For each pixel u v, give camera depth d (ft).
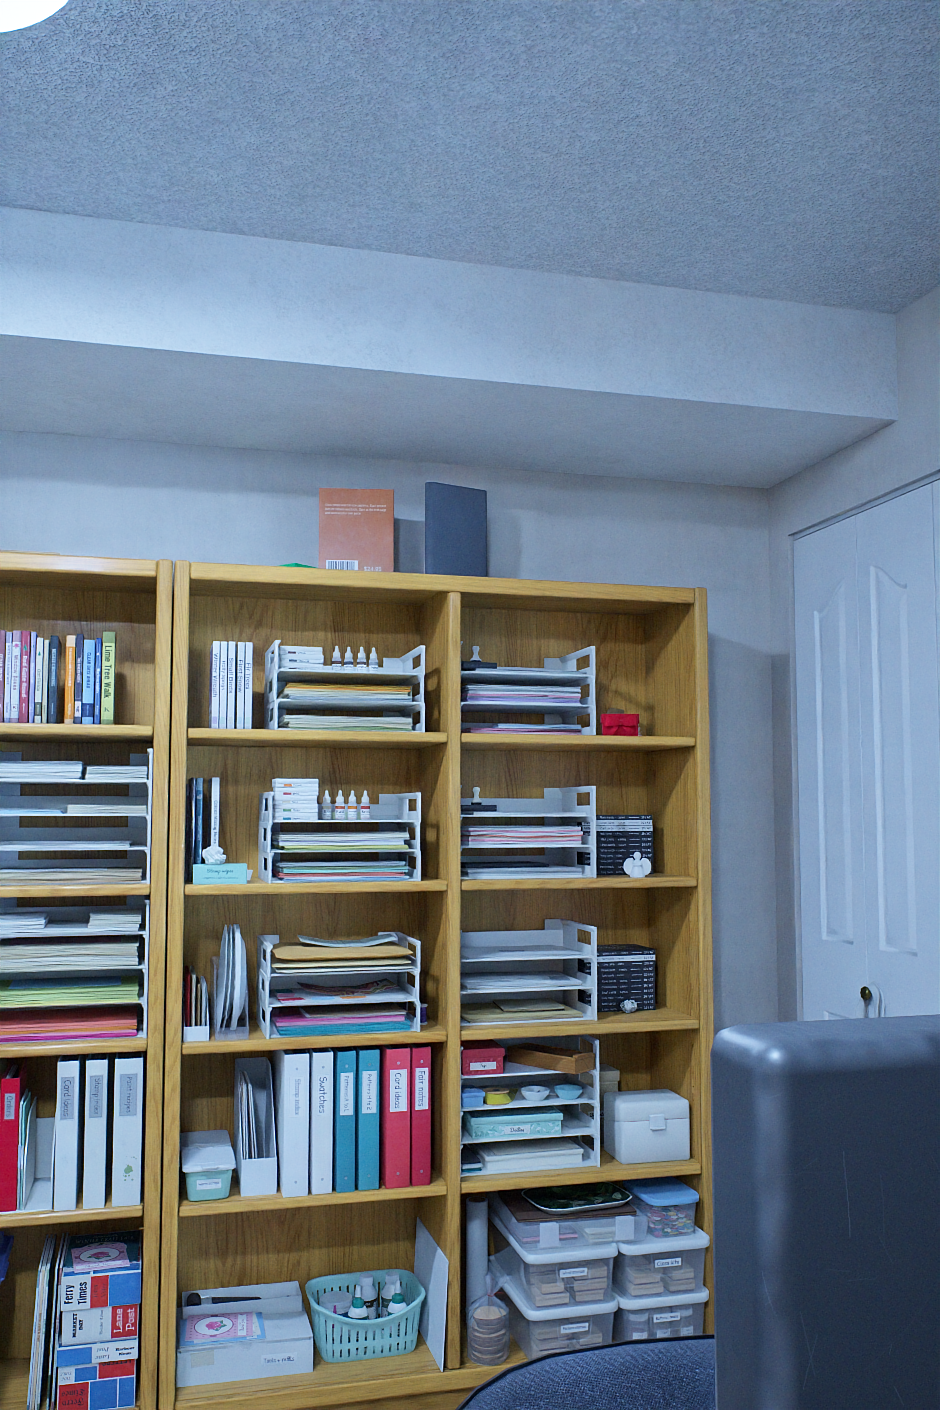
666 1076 9.843
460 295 8.229
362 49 5.960
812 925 10.155
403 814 9.404
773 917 10.657
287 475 9.831
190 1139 8.943
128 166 7.035
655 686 10.215
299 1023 8.584
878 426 9.212
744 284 8.603
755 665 10.797
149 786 8.444
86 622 9.260
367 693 8.868
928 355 8.722
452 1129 8.685
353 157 6.939
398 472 10.076
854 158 6.951
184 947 9.267
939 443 8.579
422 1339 9.064
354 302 8.032
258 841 9.295
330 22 5.756
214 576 8.539
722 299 8.749
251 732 8.547
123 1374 8.019
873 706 9.366
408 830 9.786
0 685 8.307
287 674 8.958
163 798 8.326
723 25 5.779
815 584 10.218
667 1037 9.840
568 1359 3.203
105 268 7.626
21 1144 8.074
